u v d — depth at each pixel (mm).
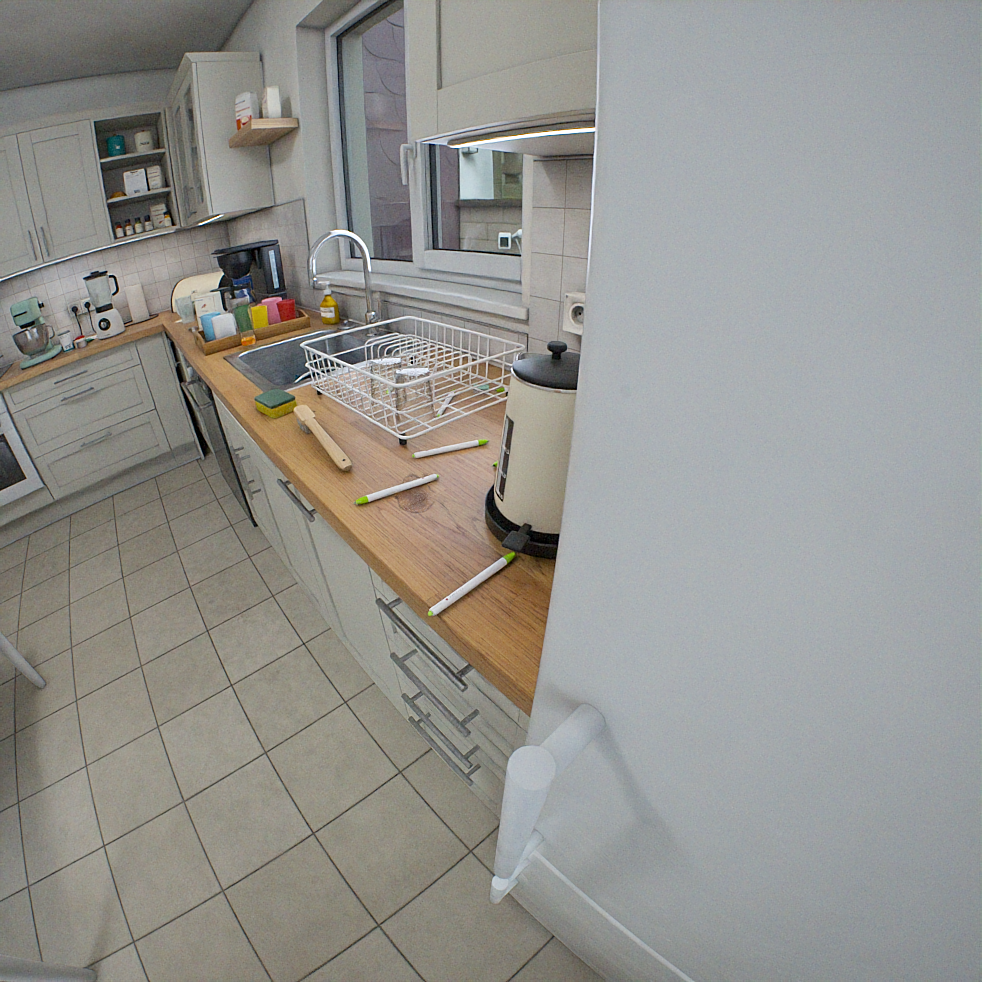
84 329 2084
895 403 72
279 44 1232
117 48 1241
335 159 1490
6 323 1707
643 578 150
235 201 1647
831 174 62
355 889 818
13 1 618
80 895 646
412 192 1233
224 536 1936
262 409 910
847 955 119
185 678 1293
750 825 149
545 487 504
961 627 70
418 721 843
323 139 1445
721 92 69
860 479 83
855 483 85
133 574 1693
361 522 604
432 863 886
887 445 76
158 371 2123
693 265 95
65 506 2019
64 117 1284
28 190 1345
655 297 107
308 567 1188
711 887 190
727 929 194
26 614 1419
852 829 108
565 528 174
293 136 1428
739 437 105
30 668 1103
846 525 89
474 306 1084
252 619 1537
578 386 143
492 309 1042
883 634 88
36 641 1314
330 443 742
